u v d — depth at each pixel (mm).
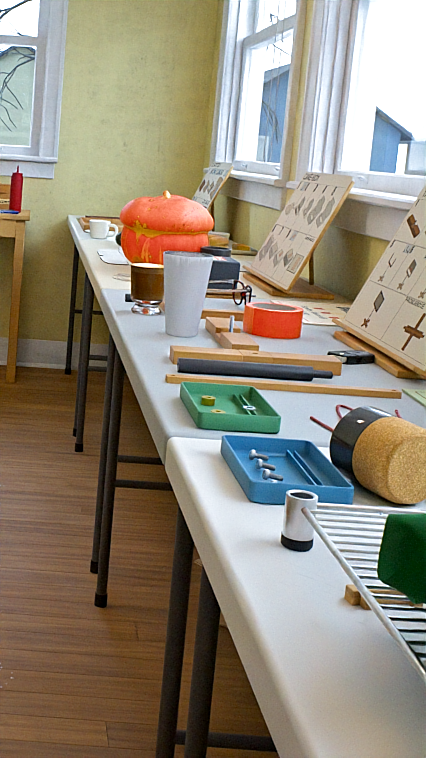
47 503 3064
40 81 4784
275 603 761
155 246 2654
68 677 2073
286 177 3156
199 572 2631
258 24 4255
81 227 4056
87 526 2900
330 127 2873
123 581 2548
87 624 2307
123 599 2446
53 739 1855
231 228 4000
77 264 4715
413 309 1690
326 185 2516
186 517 1024
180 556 1308
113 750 1832
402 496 983
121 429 3917
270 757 1841
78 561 2653
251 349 1671
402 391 1497
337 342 1867
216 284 2430
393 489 979
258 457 1099
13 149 4835
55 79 4706
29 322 4894
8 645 2189
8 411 4075
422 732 600
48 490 3179
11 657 2139
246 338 1726
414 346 1618
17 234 4453
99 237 3627
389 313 1773
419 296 1694
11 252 4847
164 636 2273
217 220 4309
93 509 3038
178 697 1341
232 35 4308
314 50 2903
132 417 4101
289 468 1083
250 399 1371
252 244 3608
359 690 643
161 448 1230
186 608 1321
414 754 577
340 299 2447
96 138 4755
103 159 4768
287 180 3157
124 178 4778
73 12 4675
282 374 1519
